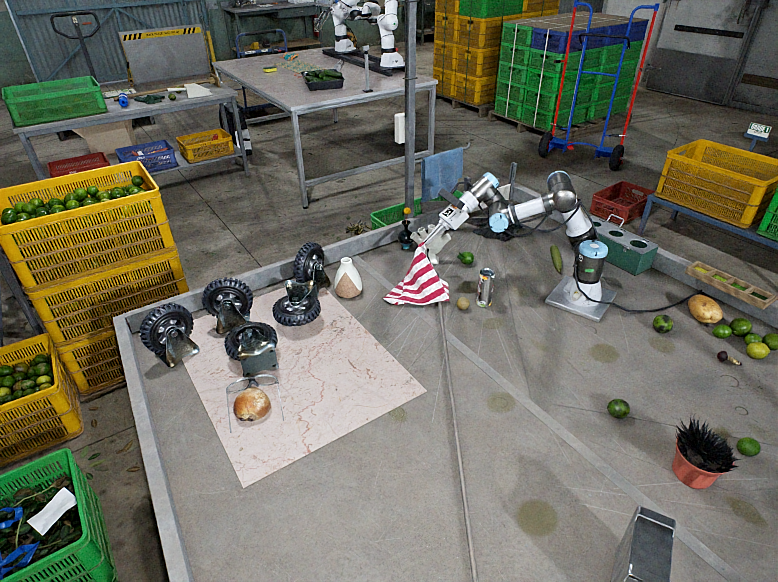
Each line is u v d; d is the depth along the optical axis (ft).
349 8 14.728
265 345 4.866
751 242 11.377
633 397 4.665
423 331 5.497
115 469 6.859
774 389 4.709
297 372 5.011
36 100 11.440
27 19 22.229
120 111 12.409
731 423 4.399
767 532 3.607
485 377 4.913
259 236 12.082
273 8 25.825
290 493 3.937
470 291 6.085
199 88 13.274
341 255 6.707
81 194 7.473
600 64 16.463
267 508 3.838
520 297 5.966
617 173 14.709
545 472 4.042
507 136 17.532
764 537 3.578
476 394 4.736
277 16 26.373
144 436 4.133
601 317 5.607
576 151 16.221
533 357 5.128
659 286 6.089
